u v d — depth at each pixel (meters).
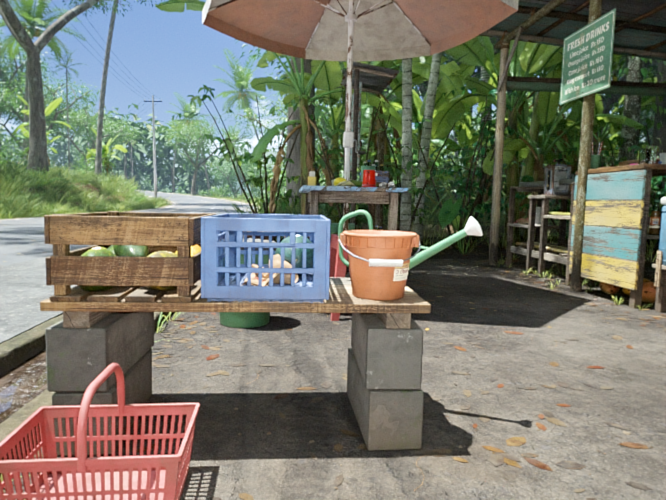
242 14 3.753
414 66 8.512
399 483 1.125
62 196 17.691
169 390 1.640
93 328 1.183
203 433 1.344
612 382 1.811
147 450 1.148
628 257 3.193
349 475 1.153
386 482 1.128
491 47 6.703
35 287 3.040
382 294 1.256
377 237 1.218
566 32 5.013
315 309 1.202
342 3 3.870
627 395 1.688
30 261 4.236
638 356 2.139
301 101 6.169
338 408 1.527
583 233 3.684
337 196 3.126
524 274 4.652
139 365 1.442
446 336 2.393
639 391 1.727
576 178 3.786
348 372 1.610
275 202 6.559
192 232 1.170
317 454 1.246
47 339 1.175
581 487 1.125
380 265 1.217
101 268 1.157
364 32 4.150
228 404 1.538
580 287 3.722
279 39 4.175
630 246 3.176
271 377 1.782
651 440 1.363
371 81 5.160
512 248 5.097
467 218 6.400
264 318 2.513
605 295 3.624
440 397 1.628
